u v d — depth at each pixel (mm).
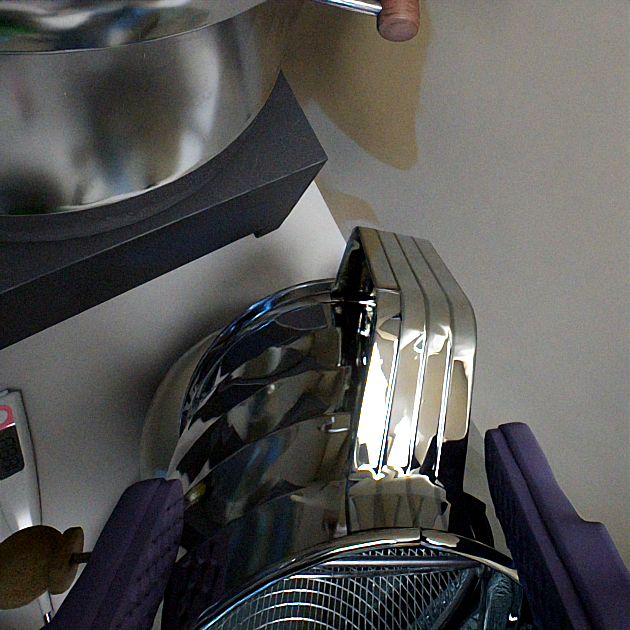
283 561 103
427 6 303
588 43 229
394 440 126
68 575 170
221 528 118
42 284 261
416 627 183
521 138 275
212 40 171
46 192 206
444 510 120
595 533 100
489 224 315
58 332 361
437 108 322
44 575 166
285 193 365
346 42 382
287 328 199
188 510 131
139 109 180
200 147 241
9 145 171
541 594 96
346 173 440
